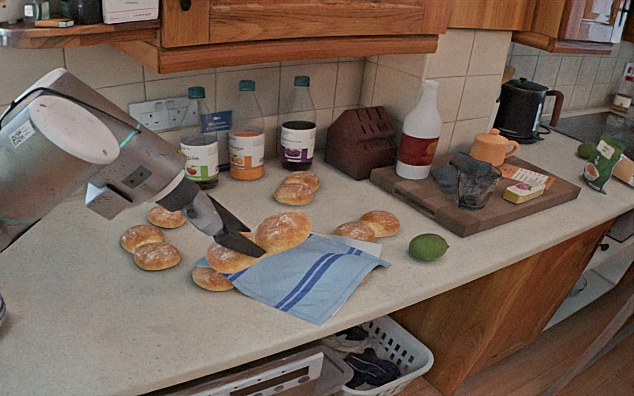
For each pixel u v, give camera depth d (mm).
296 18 712
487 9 1012
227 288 819
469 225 984
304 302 808
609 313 1954
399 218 1062
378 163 1200
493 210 1039
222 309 785
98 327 724
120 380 633
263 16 684
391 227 980
